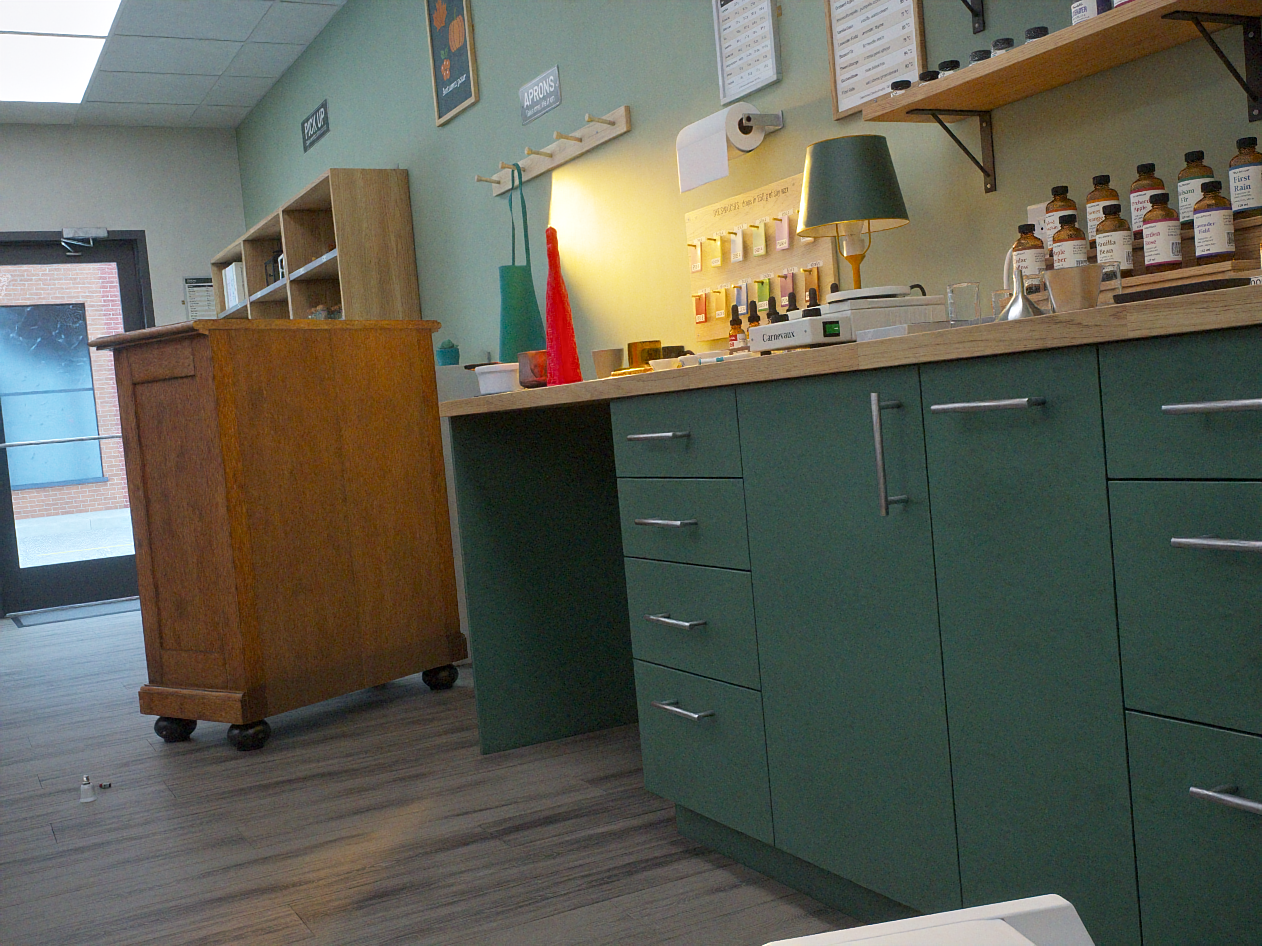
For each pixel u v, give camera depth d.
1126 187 2.246
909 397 1.761
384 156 5.638
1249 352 1.306
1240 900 1.382
